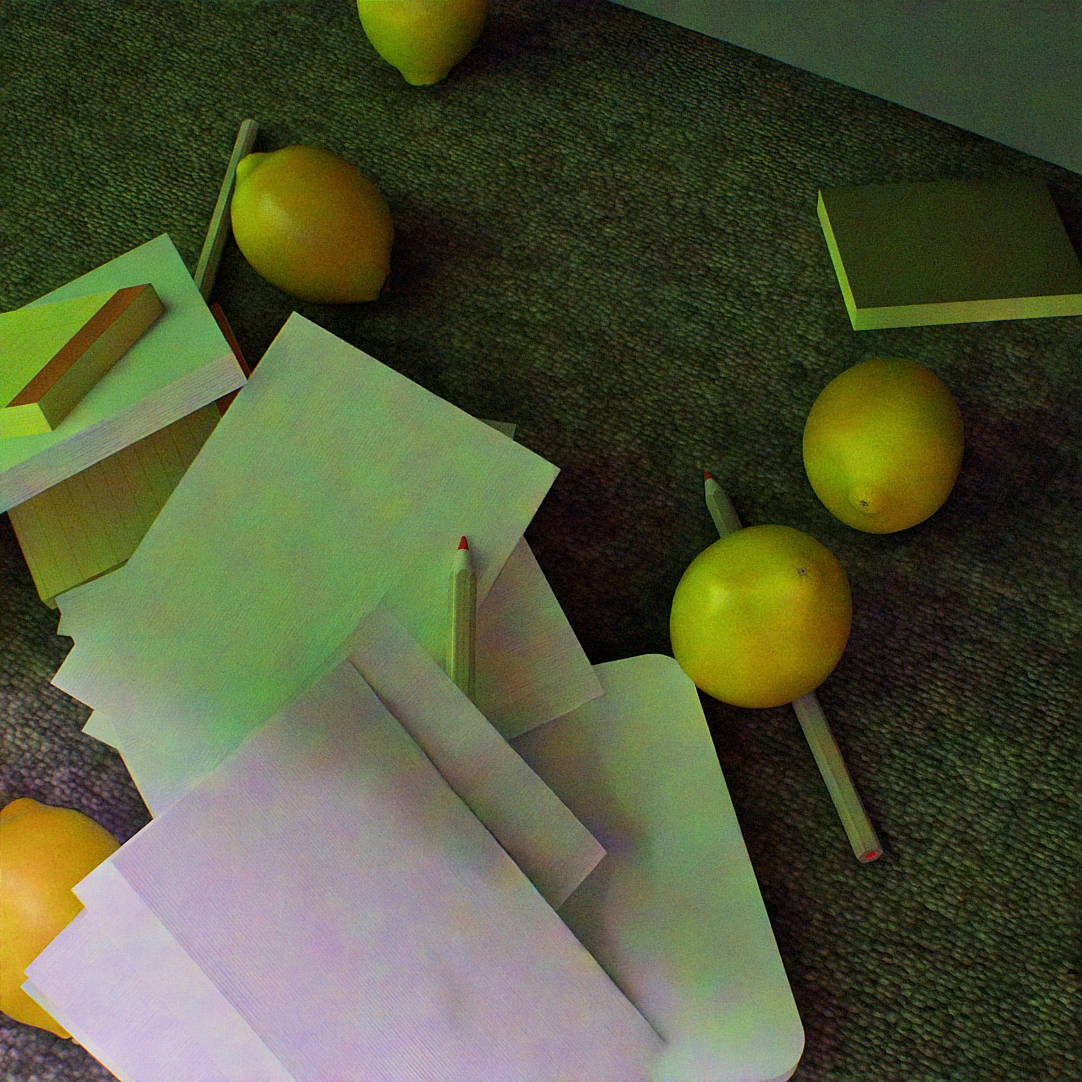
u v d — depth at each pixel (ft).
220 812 1.662
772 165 2.785
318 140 2.811
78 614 1.974
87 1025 1.668
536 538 2.340
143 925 1.700
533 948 1.817
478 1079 1.714
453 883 1.790
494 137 2.817
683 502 2.379
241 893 1.641
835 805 2.094
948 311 2.564
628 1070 1.826
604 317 2.580
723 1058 1.877
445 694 1.873
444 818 1.816
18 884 1.816
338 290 2.498
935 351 2.550
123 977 1.690
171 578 1.972
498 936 1.797
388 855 1.757
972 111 1.786
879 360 2.292
